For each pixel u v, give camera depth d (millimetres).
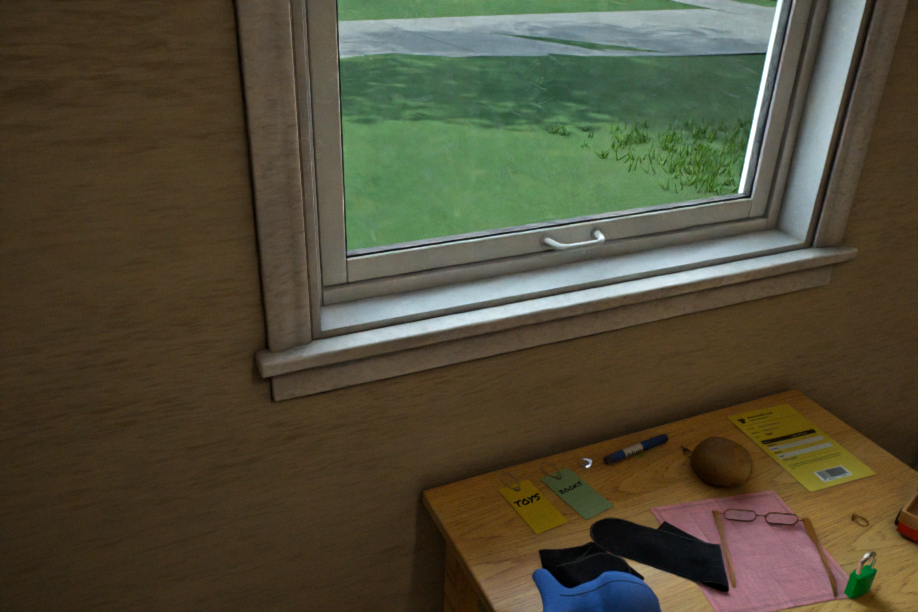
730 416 1447
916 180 1440
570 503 1228
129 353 964
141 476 1046
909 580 1108
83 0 783
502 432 1286
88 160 850
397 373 1130
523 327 1189
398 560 1317
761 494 1260
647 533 1169
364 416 1155
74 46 798
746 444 1377
